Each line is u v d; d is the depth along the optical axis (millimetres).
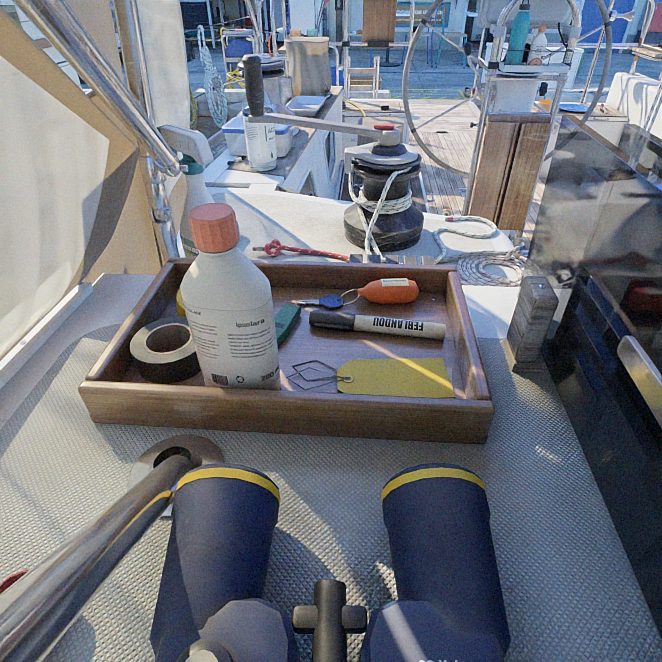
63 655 249
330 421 355
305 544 298
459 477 263
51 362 439
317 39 1965
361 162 840
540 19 2010
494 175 2302
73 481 335
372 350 432
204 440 360
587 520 309
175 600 222
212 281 304
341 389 388
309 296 503
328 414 350
